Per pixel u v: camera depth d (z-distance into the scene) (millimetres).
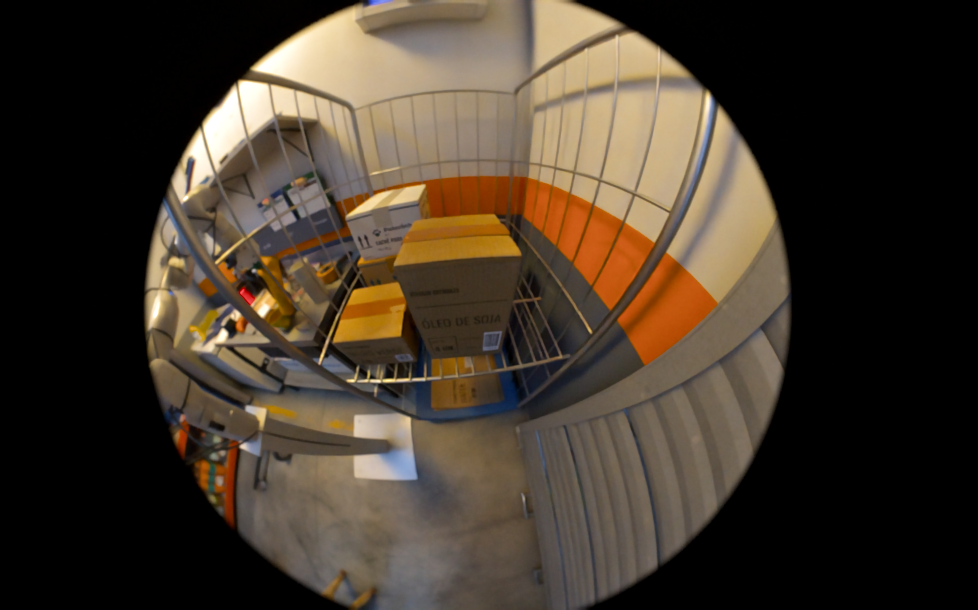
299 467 630
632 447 198
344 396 1102
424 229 282
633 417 222
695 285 133
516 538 455
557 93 255
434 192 689
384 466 778
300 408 967
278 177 408
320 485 589
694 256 127
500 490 697
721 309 69
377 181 599
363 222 379
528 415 989
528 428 768
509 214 752
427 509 612
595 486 259
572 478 362
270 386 889
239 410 167
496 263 222
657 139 108
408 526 516
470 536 487
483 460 839
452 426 998
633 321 280
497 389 996
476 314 299
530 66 261
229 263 181
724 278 80
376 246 440
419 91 341
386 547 379
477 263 220
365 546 349
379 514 546
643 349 252
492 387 1007
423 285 239
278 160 350
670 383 137
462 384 1027
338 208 640
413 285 237
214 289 621
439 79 311
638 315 266
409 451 865
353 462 770
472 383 1030
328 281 627
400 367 1300
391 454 840
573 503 316
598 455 294
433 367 1112
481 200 744
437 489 710
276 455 541
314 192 519
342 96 271
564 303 564
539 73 193
